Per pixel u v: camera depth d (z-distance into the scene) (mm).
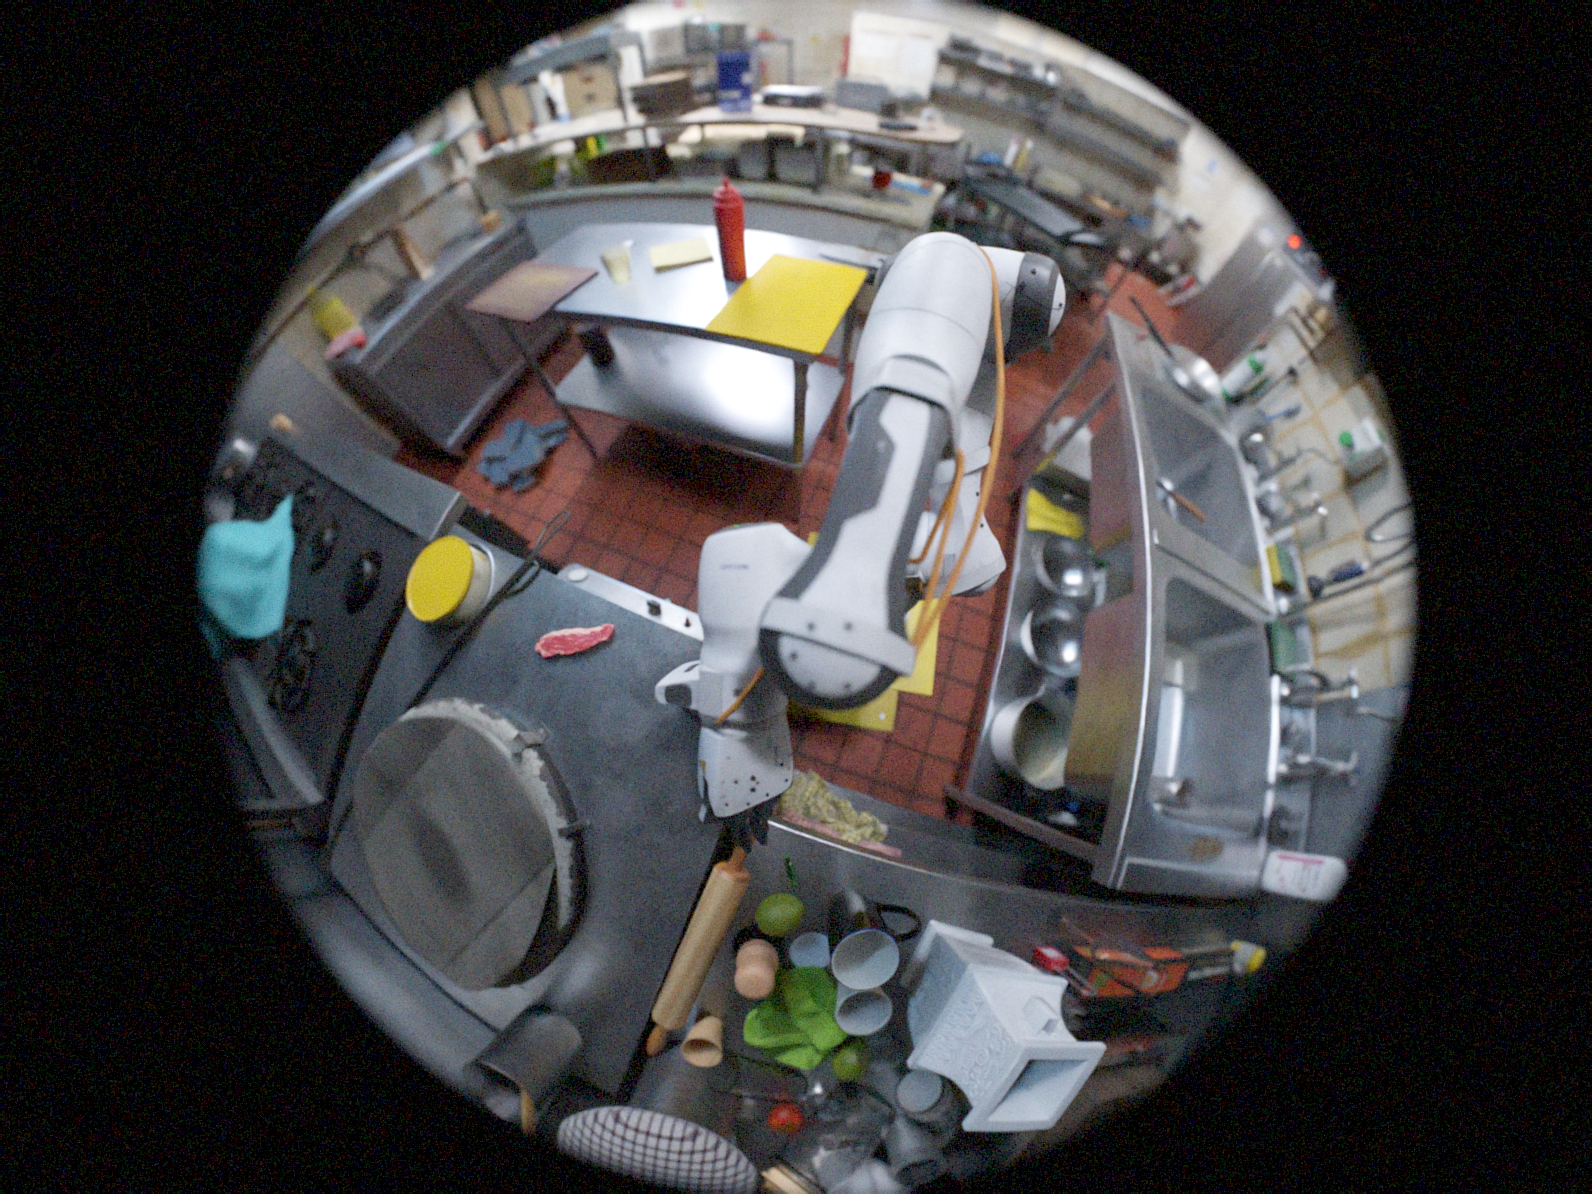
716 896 427
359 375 978
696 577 1524
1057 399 1395
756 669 315
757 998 347
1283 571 622
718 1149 185
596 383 1339
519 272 894
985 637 1490
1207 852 462
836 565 218
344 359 890
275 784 339
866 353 262
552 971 370
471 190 1139
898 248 1319
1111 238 1334
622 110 911
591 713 508
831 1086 357
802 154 1103
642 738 501
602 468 1689
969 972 311
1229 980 361
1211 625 736
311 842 393
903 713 1378
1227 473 846
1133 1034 284
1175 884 438
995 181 1588
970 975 309
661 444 1658
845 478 222
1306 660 541
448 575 515
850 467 221
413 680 498
